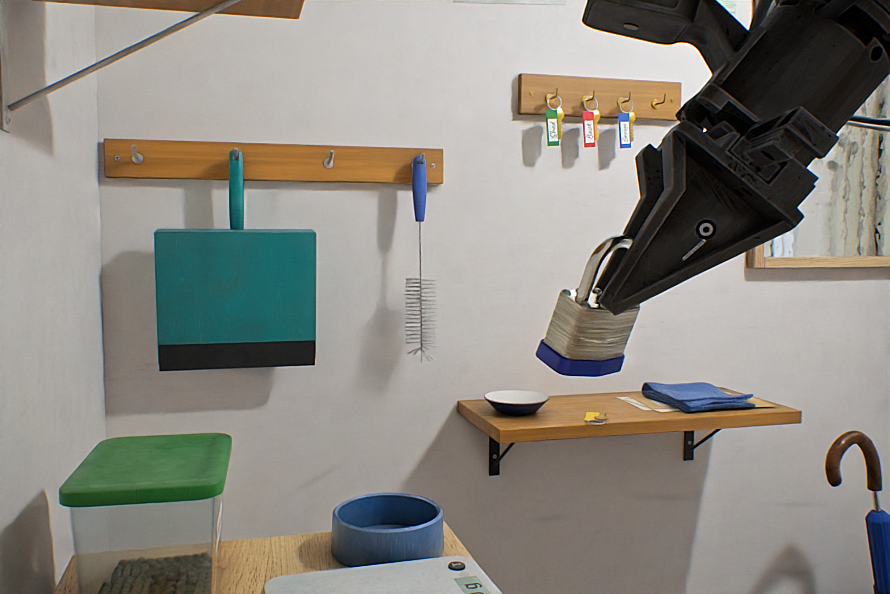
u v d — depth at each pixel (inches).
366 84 50.67
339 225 50.83
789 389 60.20
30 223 30.80
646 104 54.98
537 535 55.74
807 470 61.09
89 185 43.85
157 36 28.17
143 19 47.11
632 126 54.07
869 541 56.57
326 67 49.97
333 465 51.75
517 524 55.30
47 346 33.30
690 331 57.73
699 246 12.92
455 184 52.57
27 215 30.36
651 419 47.76
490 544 54.89
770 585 60.93
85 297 42.12
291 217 50.03
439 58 51.75
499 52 52.74
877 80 12.74
